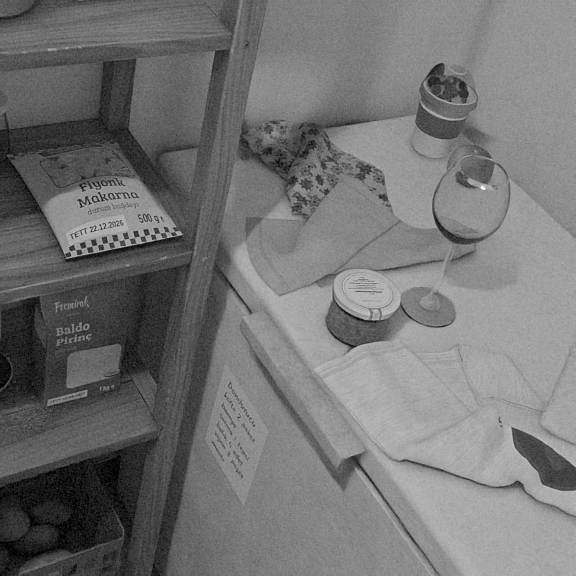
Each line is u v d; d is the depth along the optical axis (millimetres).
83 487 1776
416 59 1664
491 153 1739
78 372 1405
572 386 1249
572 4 1521
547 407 1207
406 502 1079
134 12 1016
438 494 1077
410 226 1432
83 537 1800
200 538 1630
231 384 1406
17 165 1248
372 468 1124
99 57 963
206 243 1218
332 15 1504
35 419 1406
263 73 1510
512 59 1651
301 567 1337
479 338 1285
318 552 1286
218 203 1182
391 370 1194
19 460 1349
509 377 1218
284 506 1343
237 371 1382
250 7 1013
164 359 1372
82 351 1383
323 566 1282
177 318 1304
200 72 1446
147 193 1232
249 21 1024
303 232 1331
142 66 1386
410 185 1521
